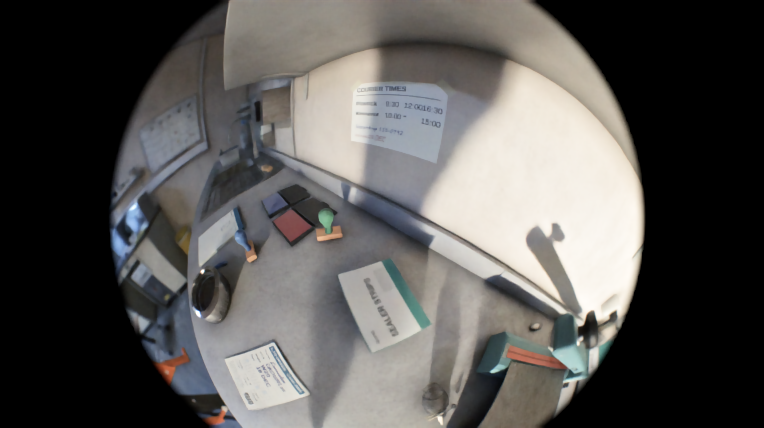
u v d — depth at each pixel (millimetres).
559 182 88
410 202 321
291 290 215
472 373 99
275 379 75
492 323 170
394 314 157
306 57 155
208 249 202
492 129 144
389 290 183
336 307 208
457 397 66
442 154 224
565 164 67
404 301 172
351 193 397
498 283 229
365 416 55
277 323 159
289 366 105
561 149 64
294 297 206
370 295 176
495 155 162
